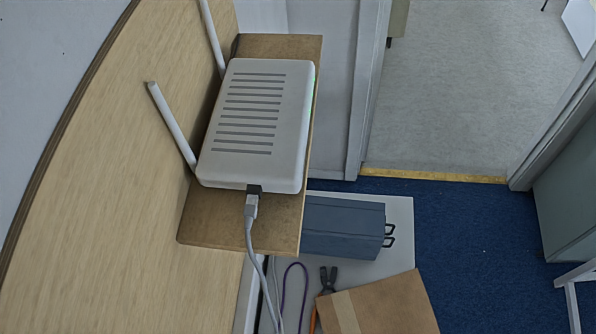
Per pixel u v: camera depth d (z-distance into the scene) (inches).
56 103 8.48
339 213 35.60
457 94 88.48
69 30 8.60
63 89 8.70
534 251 66.08
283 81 18.45
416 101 87.63
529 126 82.49
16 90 7.02
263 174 15.66
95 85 9.47
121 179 11.24
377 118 85.28
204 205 16.56
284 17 42.64
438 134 82.22
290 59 21.34
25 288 6.93
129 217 11.82
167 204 14.82
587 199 50.61
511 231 68.78
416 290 37.18
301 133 16.76
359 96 54.89
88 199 9.51
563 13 102.38
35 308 7.21
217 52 18.30
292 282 38.54
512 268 64.71
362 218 35.21
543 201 65.12
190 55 16.00
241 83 18.54
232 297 25.78
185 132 16.26
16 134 7.15
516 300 61.31
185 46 15.36
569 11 98.63
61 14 8.17
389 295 37.08
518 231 68.65
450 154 79.24
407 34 101.13
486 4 109.47
